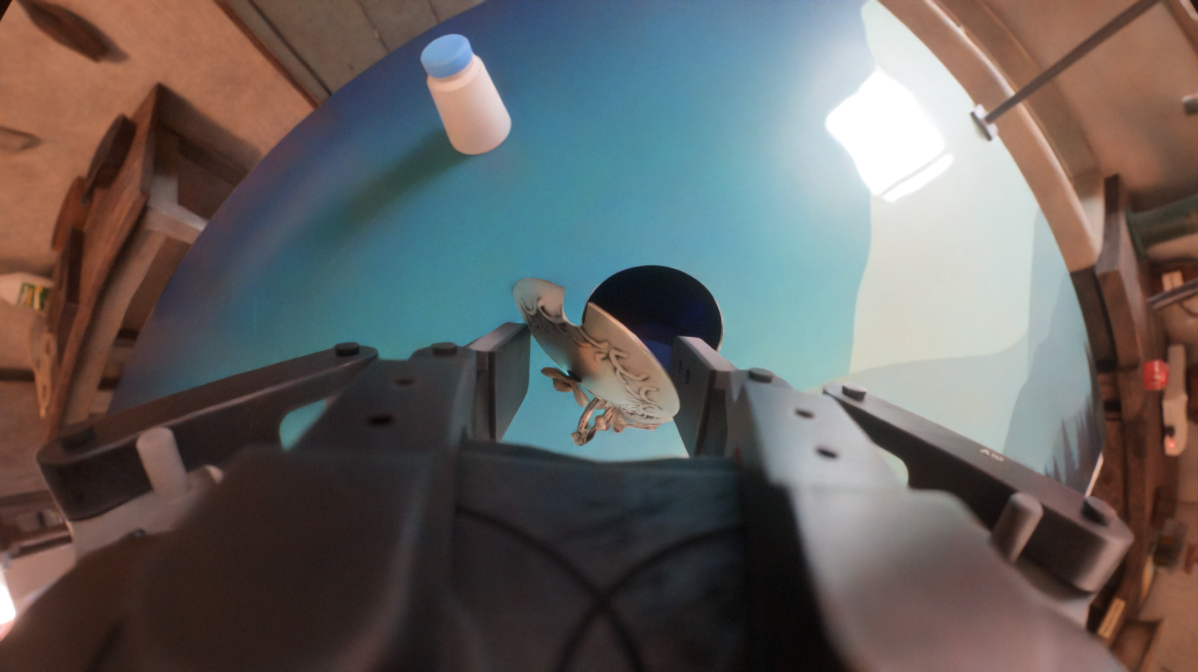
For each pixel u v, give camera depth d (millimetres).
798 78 312
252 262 288
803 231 292
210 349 279
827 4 334
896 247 293
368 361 55
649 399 88
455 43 191
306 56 367
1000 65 393
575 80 306
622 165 296
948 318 286
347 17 359
